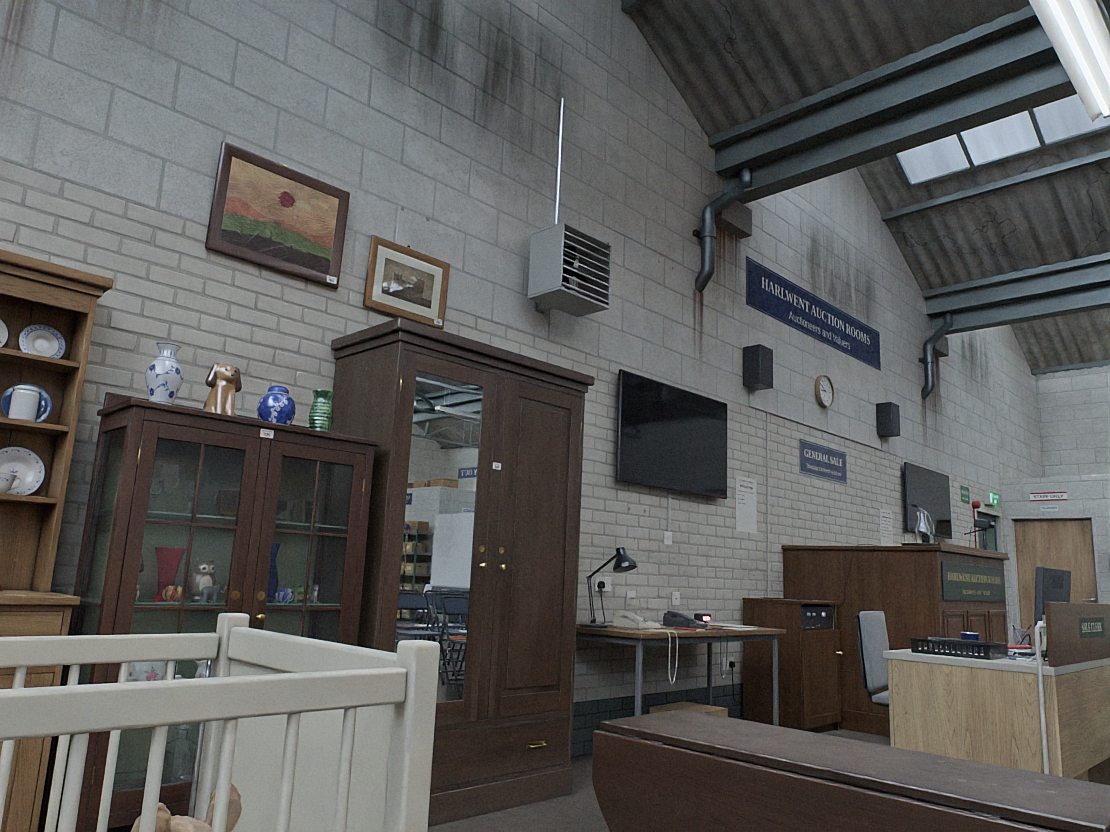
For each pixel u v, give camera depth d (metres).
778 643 5.721
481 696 3.506
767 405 6.599
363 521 3.191
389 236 4.076
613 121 5.513
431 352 3.508
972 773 1.356
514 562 3.728
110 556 2.543
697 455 5.674
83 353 2.845
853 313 7.992
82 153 3.089
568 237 4.644
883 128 5.591
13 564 2.764
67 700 0.704
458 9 4.583
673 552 5.492
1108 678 3.899
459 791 3.362
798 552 6.425
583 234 4.594
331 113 3.906
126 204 3.187
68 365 2.817
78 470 2.968
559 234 4.461
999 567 6.634
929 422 9.160
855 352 7.920
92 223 3.091
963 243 8.699
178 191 3.336
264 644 1.225
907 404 8.751
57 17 3.077
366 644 3.194
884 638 4.709
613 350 5.254
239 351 3.451
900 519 8.293
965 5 4.941
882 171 8.375
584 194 5.210
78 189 3.066
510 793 3.555
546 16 5.126
